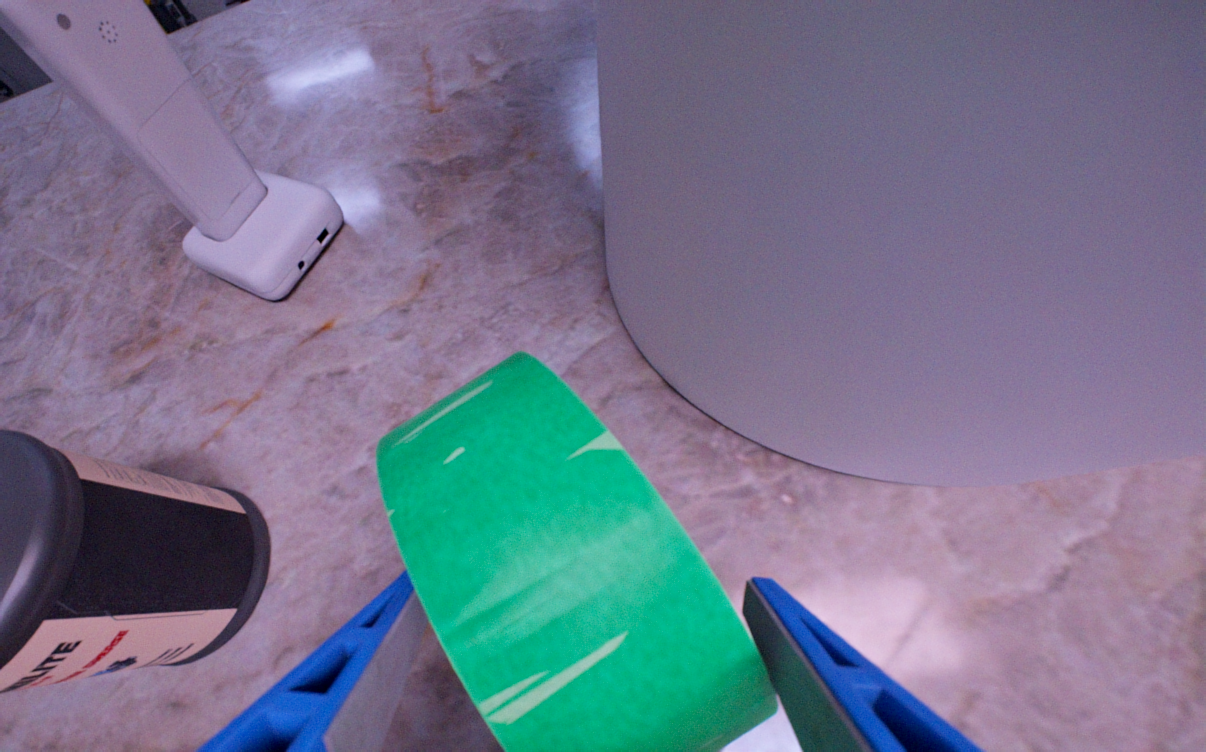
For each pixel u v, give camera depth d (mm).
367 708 68
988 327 83
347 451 229
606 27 115
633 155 126
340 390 244
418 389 233
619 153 136
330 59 369
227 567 191
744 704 79
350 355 251
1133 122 51
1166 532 148
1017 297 75
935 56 57
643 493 75
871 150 71
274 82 376
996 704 142
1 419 297
